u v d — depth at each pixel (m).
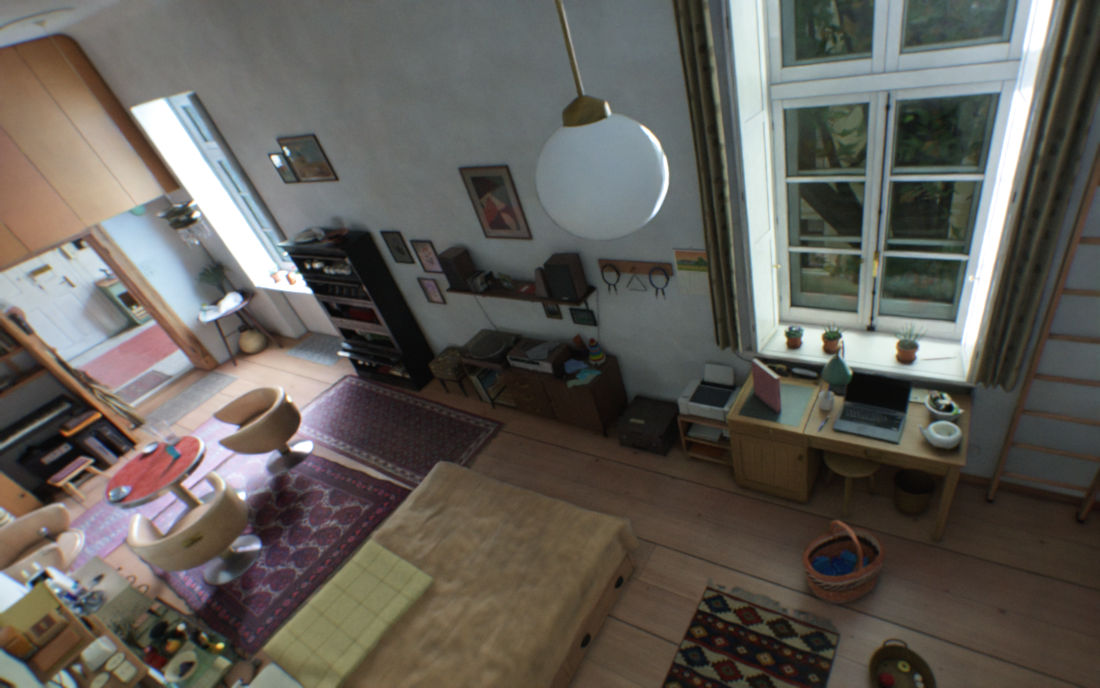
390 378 5.727
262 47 3.971
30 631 2.470
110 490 4.267
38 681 2.288
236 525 4.000
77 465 5.408
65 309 8.259
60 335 8.259
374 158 4.175
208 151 5.861
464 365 4.756
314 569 4.044
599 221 1.201
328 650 2.935
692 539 3.566
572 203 1.181
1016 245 2.349
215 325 6.994
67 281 8.219
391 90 3.652
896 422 3.000
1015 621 2.768
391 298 5.138
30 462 5.406
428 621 2.956
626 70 2.808
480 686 2.613
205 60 4.382
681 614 3.190
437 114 3.598
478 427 4.928
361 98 3.831
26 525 4.272
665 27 2.582
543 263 4.036
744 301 3.395
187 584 4.201
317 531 4.347
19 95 4.867
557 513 3.330
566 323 4.352
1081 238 2.227
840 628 2.933
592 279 3.902
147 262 6.276
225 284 7.014
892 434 2.945
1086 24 1.822
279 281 6.507
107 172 5.479
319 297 5.448
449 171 3.885
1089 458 2.826
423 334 5.533
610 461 4.265
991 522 3.204
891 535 3.283
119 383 7.338
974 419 3.143
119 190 5.583
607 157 1.132
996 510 3.254
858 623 2.932
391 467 4.758
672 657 3.010
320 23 3.566
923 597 2.961
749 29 2.517
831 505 3.534
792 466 3.360
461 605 3.001
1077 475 3.052
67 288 8.236
